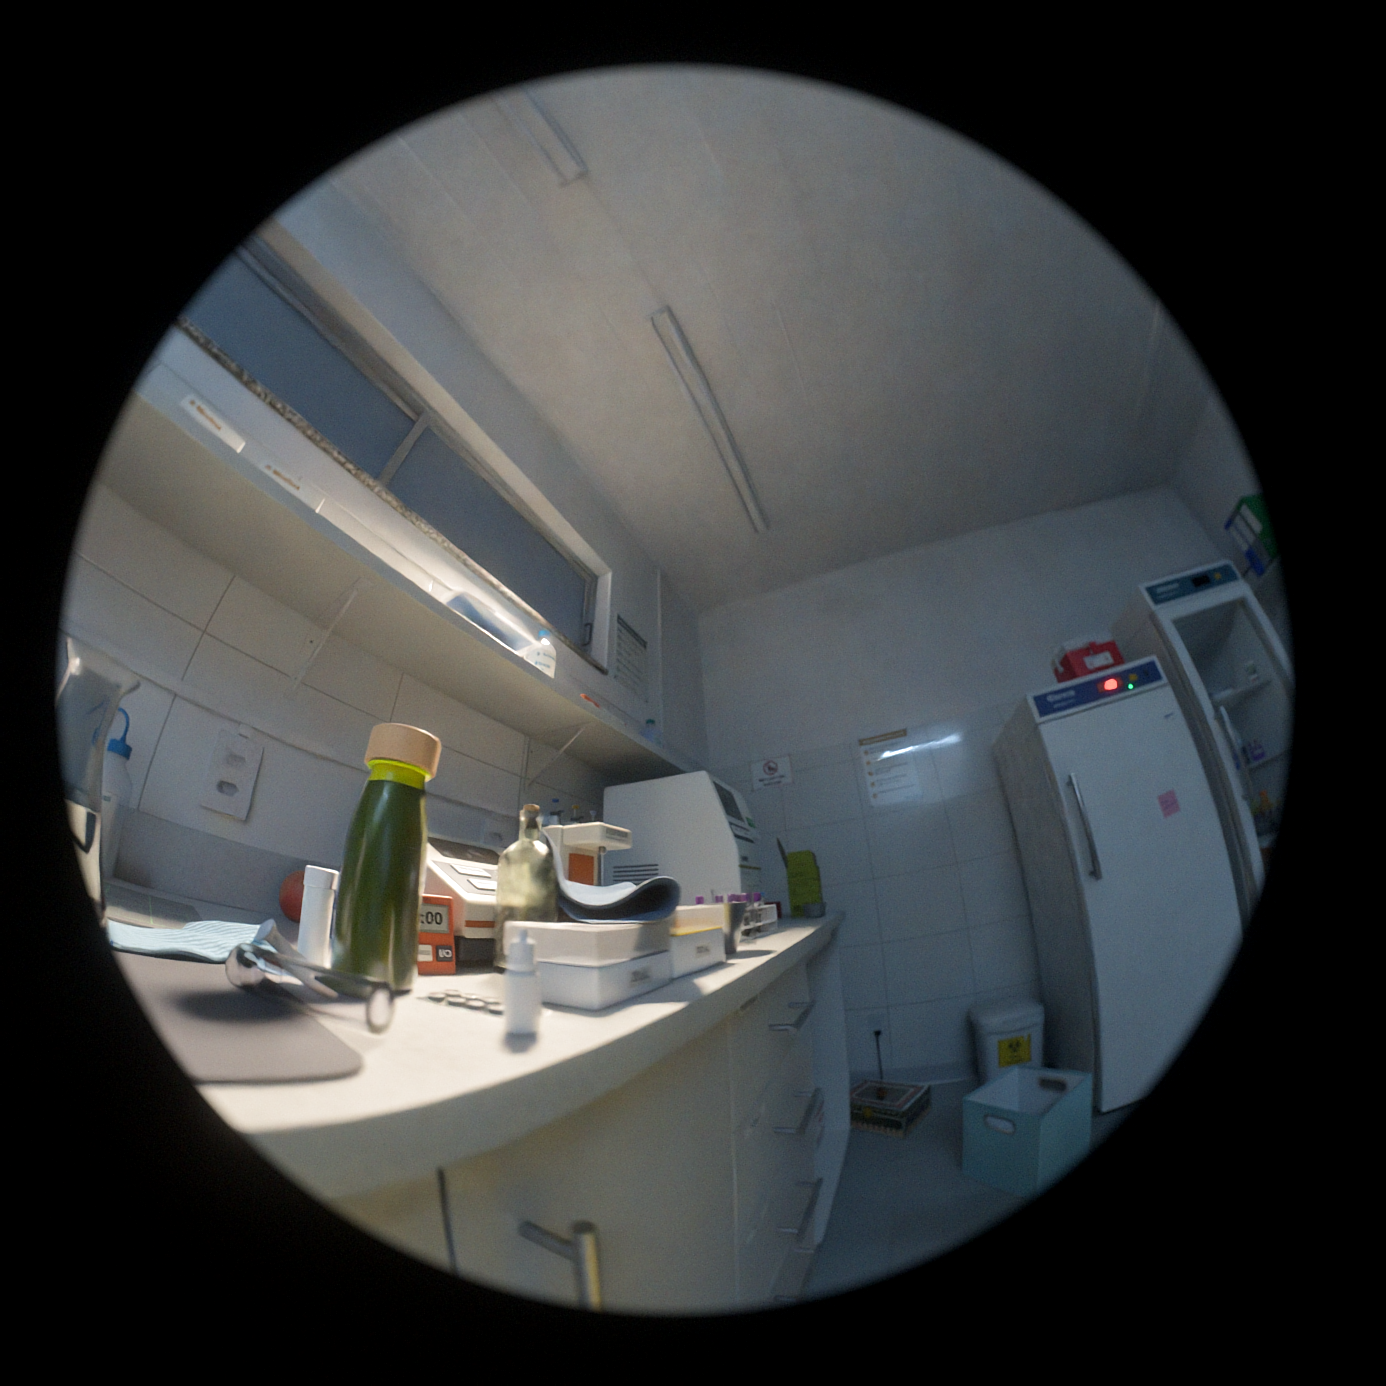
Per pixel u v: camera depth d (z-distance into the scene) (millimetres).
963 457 1749
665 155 748
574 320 1253
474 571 1092
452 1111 98
